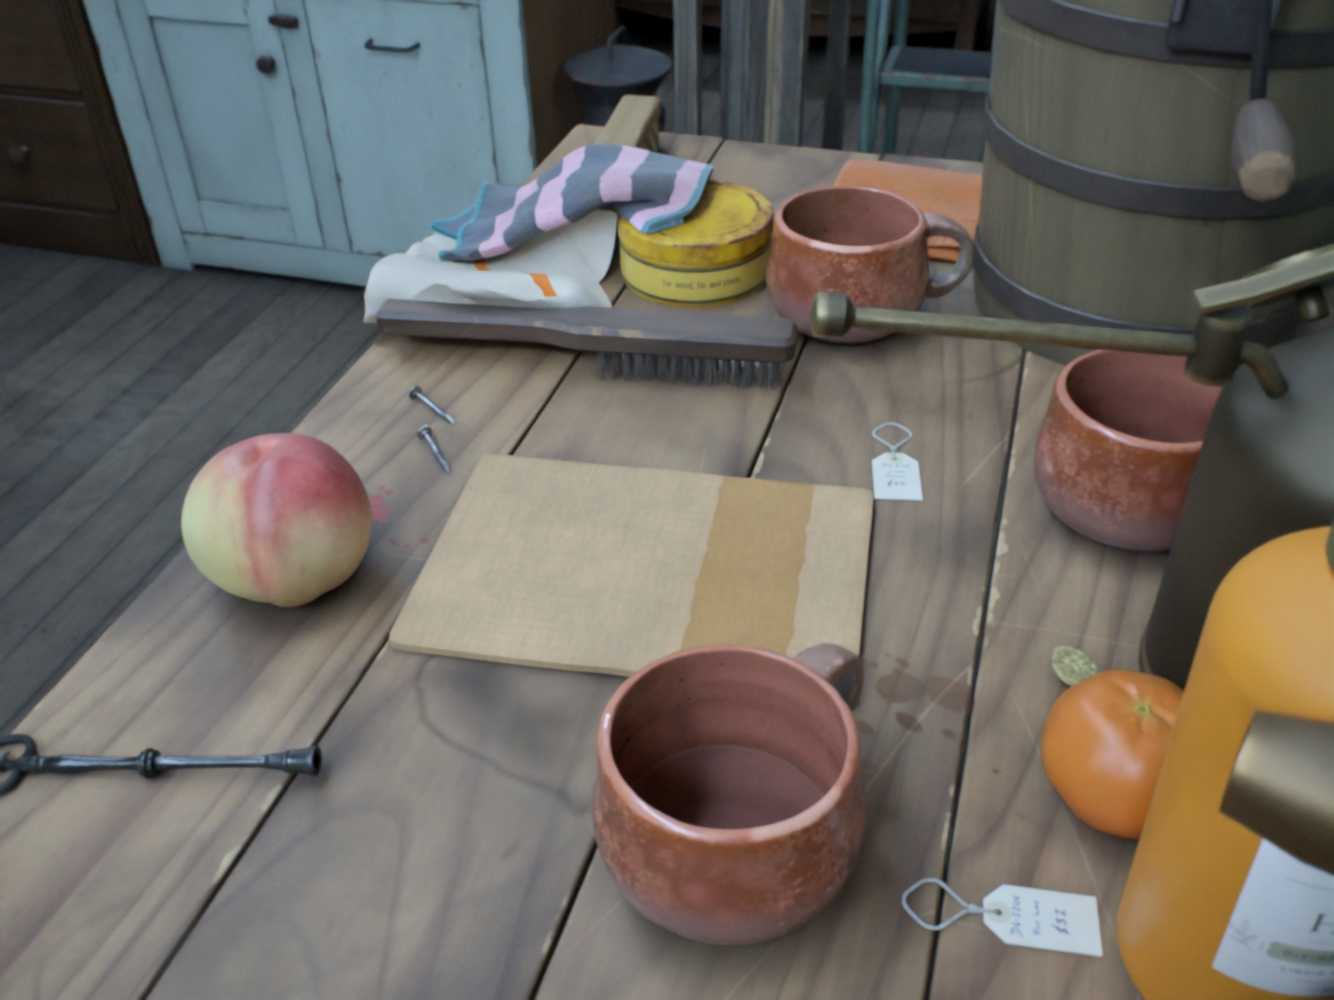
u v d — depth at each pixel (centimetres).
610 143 91.5
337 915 45.8
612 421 70.5
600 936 44.8
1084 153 66.0
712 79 341.2
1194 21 58.3
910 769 50.4
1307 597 32.4
